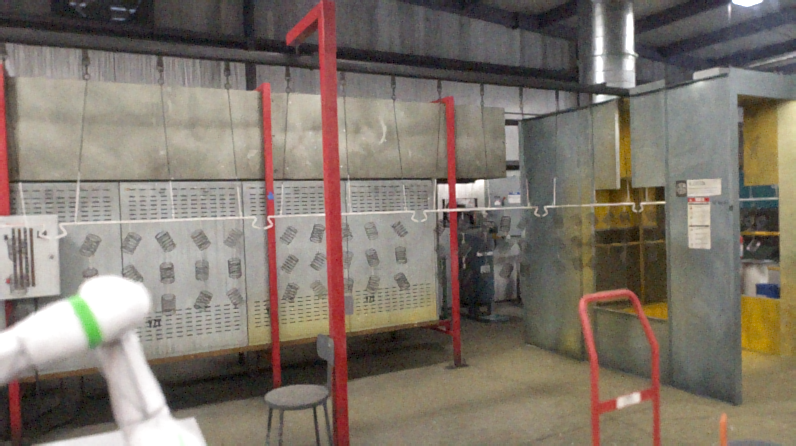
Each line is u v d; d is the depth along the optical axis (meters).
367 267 5.282
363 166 5.279
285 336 4.926
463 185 8.970
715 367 4.529
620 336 5.357
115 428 4.326
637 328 5.182
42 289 3.944
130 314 1.313
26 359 1.190
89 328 1.255
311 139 5.045
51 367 4.121
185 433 1.417
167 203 4.478
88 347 1.274
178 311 4.521
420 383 5.204
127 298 1.311
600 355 5.584
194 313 4.578
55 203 4.126
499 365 5.703
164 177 4.487
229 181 4.740
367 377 5.444
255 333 4.806
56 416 4.627
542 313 6.300
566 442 3.812
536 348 6.324
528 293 6.495
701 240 4.592
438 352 6.293
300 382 5.353
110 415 4.614
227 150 4.710
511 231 9.172
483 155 5.907
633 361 5.236
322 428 4.202
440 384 5.155
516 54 9.402
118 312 1.294
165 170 4.490
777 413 4.183
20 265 3.883
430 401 4.711
